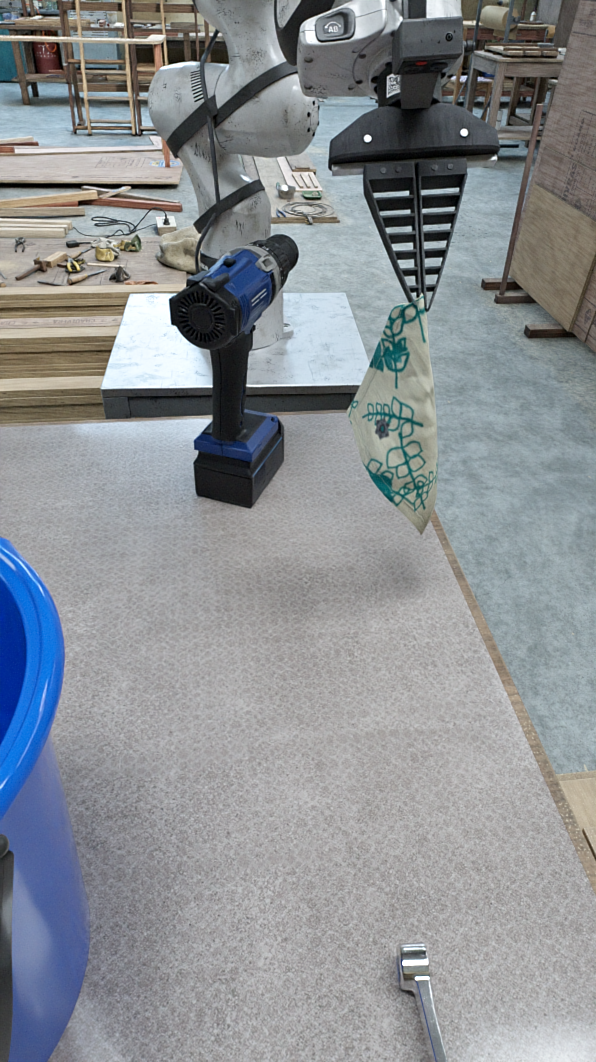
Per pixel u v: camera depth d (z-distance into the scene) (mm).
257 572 748
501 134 6098
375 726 598
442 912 481
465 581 745
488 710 614
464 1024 431
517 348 3139
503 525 2125
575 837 526
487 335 3245
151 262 3834
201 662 649
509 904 487
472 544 2051
